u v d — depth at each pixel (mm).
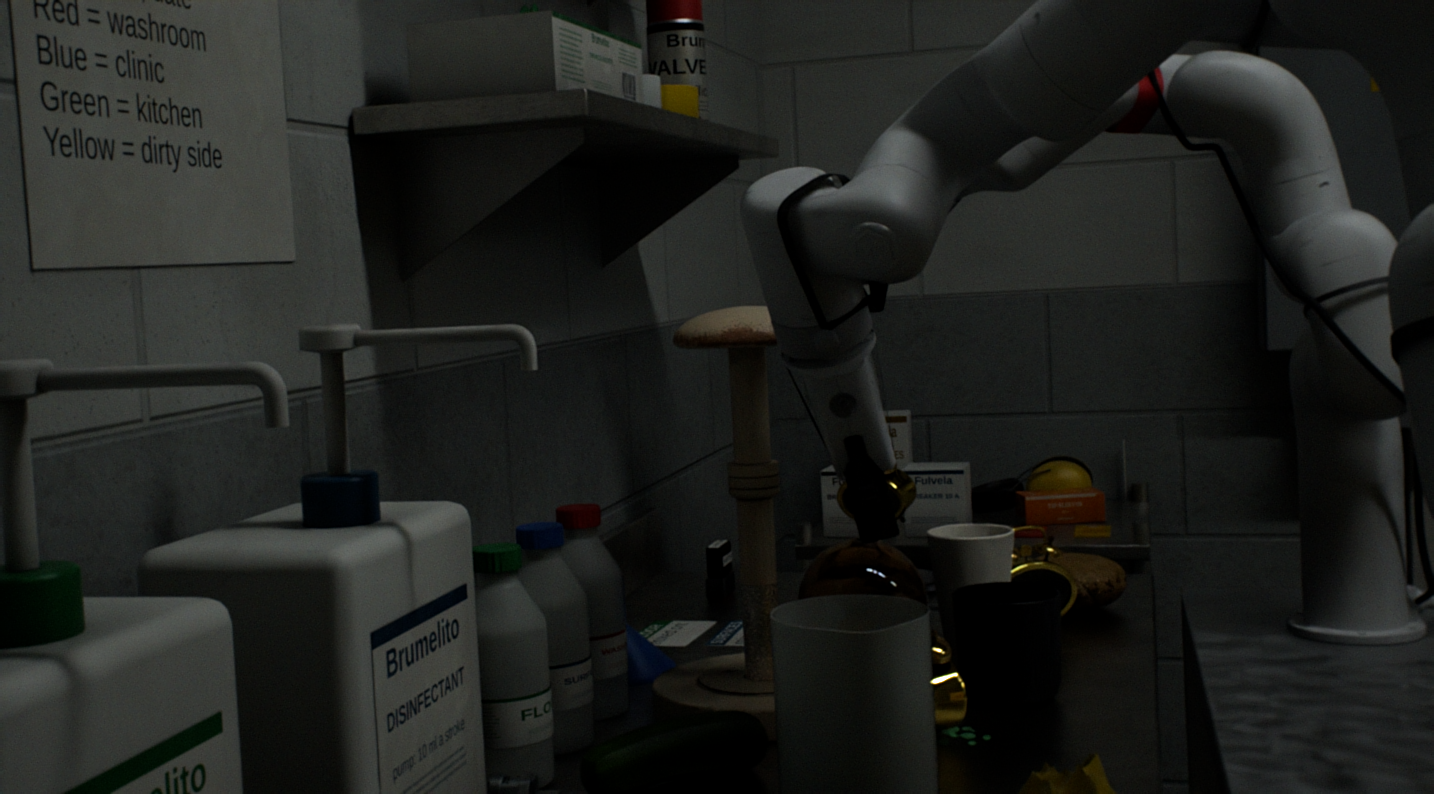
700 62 1869
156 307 1051
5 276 914
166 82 1068
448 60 1315
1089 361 2670
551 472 1734
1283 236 1608
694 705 1333
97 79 998
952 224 2715
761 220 1208
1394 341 867
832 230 1179
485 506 1558
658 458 2115
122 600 810
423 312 1439
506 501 1609
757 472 1373
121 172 1017
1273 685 1483
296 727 938
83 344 978
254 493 1158
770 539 1387
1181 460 2643
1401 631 1615
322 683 931
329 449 1017
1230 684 1492
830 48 2749
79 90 980
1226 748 1310
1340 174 1619
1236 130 1607
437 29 1316
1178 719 2674
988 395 2719
